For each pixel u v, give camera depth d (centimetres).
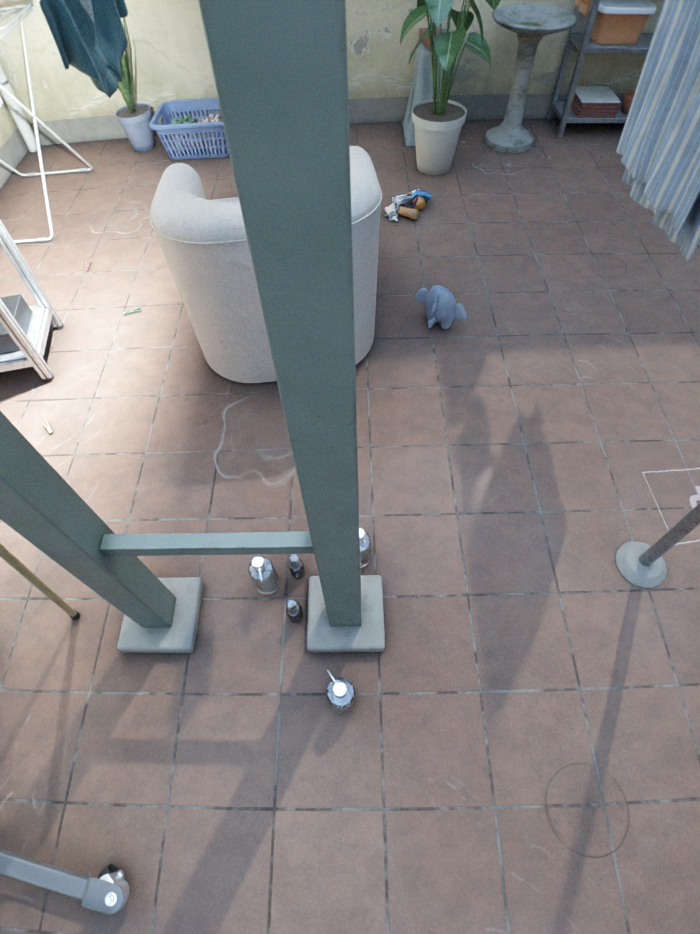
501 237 270.4
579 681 150.4
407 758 141.7
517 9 279.1
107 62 133.2
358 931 120.9
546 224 275.6
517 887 124.2
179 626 159.8
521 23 275.3
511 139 317.1
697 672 149.7
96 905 117.1
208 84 328.8
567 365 218.8
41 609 169.7
